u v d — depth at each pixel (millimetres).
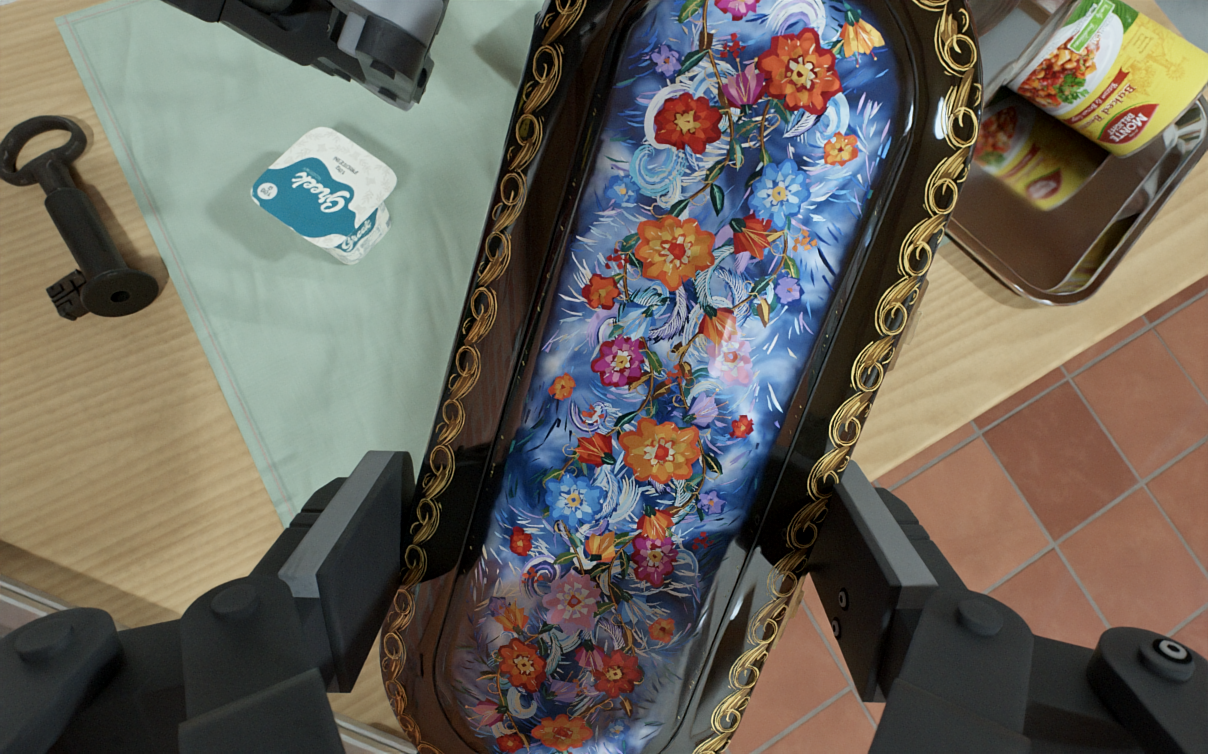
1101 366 1369
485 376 106
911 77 93
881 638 90
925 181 97
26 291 384
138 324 387
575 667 115
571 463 107
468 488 110
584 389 104
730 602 112
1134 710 70
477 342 106
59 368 376
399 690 120
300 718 59
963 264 460
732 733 122
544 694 116
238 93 430
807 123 94
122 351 382
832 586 109
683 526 109
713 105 94
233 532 364
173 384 380
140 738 75
